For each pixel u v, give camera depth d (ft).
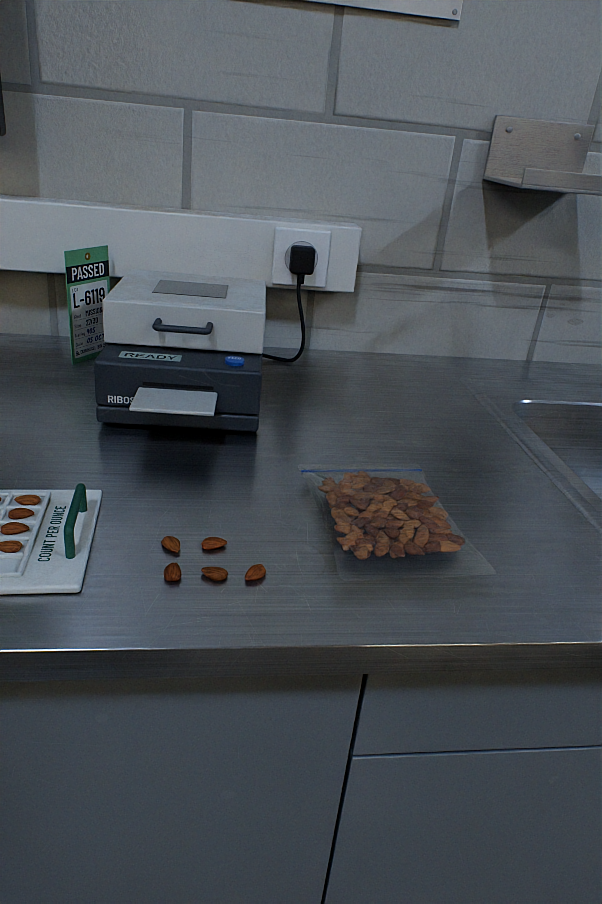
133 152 3.102
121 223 3.077
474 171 3.319
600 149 3.348
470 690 1.898
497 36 3.055
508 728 1.997
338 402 2.972
